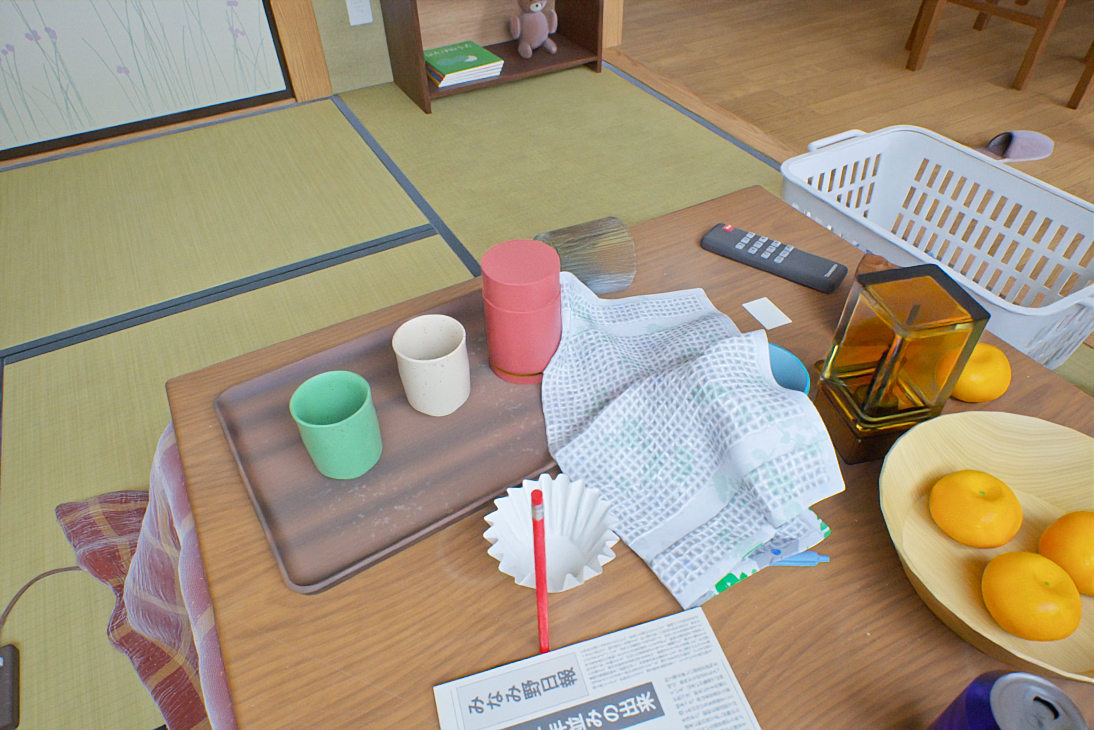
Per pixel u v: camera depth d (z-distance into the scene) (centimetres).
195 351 135.4
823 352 73.3
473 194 176.0
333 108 215.9
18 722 85.6
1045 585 48.8
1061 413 66.4
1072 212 120.5
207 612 57.1
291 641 52.1
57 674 90.4
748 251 83.7
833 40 247.1
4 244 164.7
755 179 177.9
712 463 58.8
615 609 53.3
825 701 48.0
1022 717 35.8
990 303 101.7
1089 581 50.3
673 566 53.9
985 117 200.1
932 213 164.3
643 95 217.2
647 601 53.7
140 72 196.0
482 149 193.6
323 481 62.1
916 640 50.9
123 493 108.0
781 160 184.3
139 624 87.5
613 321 77.1
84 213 174.1
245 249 160.7
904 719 47.1
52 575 100.9
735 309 78.8
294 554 56.8
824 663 49.9
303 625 53.0
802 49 241.6
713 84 221.9
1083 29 248.7
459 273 151.8
